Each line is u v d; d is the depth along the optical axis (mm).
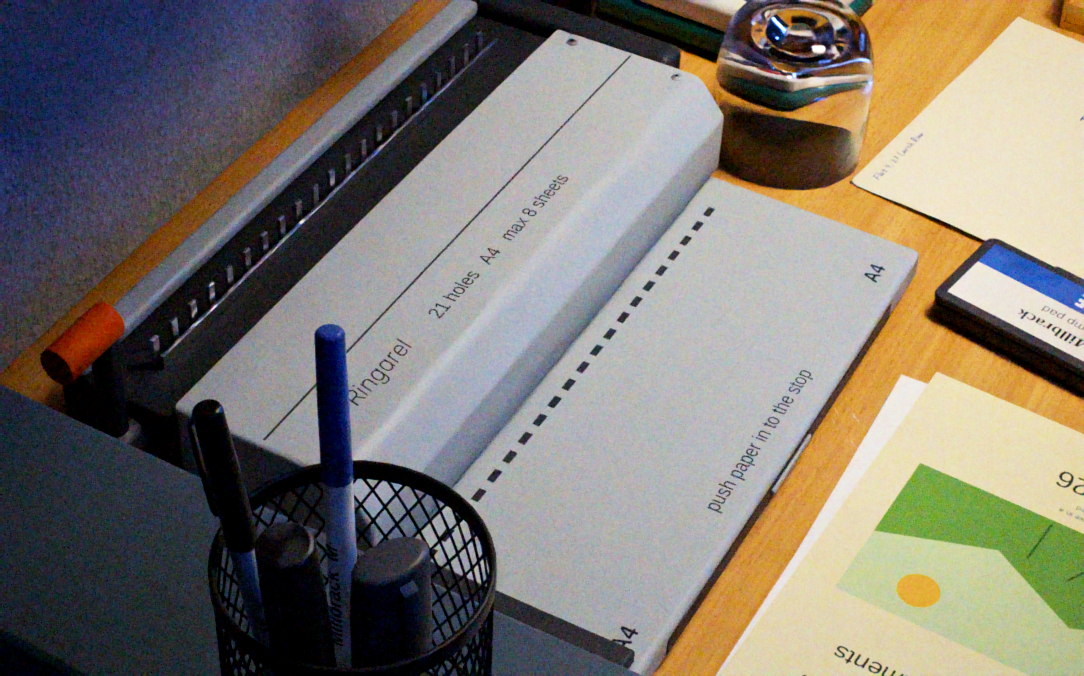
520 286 965
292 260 982
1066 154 1195
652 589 905
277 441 878
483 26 1140
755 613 926
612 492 949
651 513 940
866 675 896
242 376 907
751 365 1017
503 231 991
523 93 1078
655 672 898
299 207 991
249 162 1161
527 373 972
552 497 945
